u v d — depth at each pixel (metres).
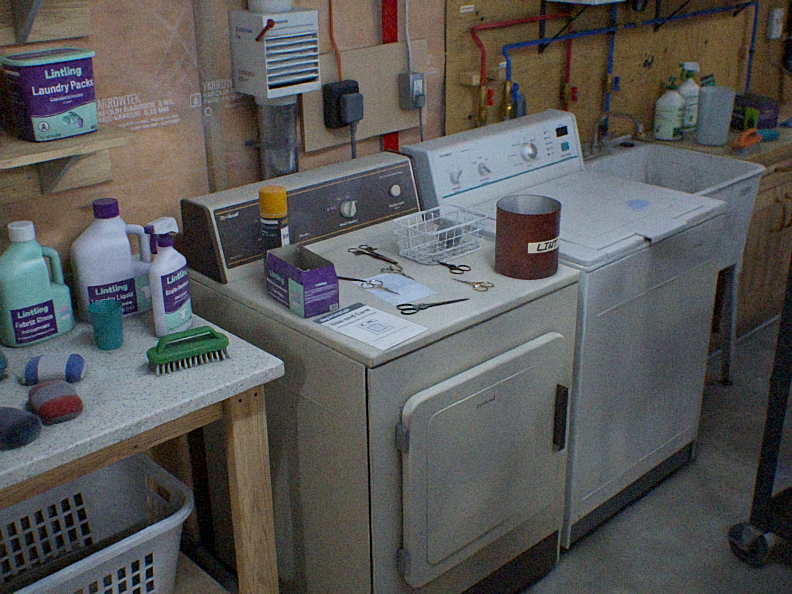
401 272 2.381
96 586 2.219
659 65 3.841
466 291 2.280
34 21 2.122
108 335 2.147
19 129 2.071
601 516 2.909
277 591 2.354
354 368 2.030
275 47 2.424
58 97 2.043
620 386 2.744
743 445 3.358
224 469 2.609
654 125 3.792
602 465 2.800
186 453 2.794
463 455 2.230
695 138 3.805
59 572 2.010
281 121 2.532
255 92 2.469
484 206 2.863
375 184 2.643
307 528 2.364
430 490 2.183
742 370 3.868
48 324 2.203
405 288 2.300
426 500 2.187
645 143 3.760
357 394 2.048
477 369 2.197
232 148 2.596
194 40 2.441
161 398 1.958
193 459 2.813
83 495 2.416
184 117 2.466
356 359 2.017
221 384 2.010
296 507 2.376
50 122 2.047
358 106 2.719
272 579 2.330
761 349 4.037
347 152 2.876
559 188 3.013
